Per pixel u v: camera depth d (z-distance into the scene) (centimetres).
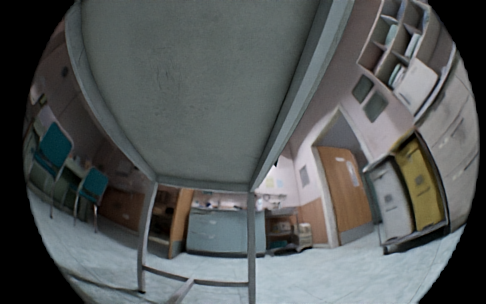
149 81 24.5
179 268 85.7
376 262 47.5
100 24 8.0
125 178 241.7
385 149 106.3
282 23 17.0
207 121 36.4
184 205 187.8
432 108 29.6
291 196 297.4
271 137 39.7
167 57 20.8
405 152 60.4
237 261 151.0
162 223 362.7
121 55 17.0
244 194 281.4
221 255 169.3
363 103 140.4
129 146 42.5
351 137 352.6
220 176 66.9
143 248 42.1
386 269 30.2
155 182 65.0
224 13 15.4
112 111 29.3
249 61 23.4
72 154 143.2
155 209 396.9
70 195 61.0
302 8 14.1
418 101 43.5
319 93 250.6
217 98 30.4
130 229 179.5
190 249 165.0
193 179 71.4
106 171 232.4
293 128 39.1
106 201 190.6
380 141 114.2
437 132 27.4
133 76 22.3
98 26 8.0
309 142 285.7
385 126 106.7
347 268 62.9
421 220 31.9
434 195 27.0
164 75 24.0
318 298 35.3
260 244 184.7
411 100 50.1
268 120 36.5
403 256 29.2
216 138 42.5
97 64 15.7
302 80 21.8
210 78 26.1
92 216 135.2
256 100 31.2
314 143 273.4
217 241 177.8
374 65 109.2
